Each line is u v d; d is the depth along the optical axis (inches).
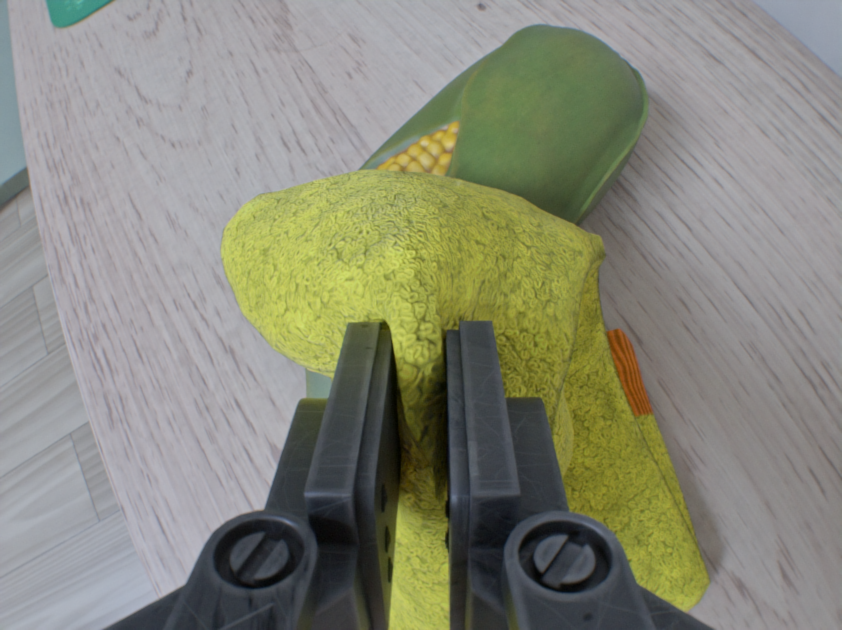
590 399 6.23
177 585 6.74
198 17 10.66
